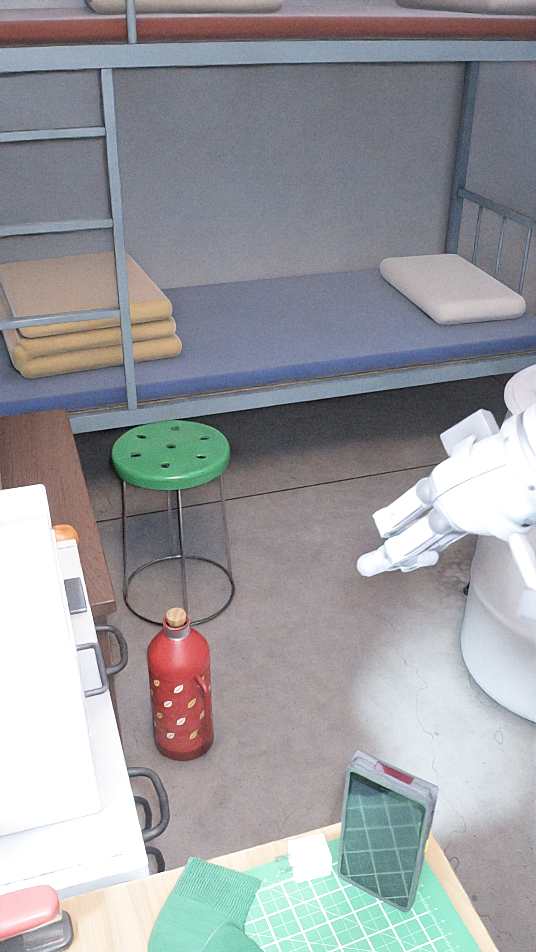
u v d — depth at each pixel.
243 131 2.943
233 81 2.845
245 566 2.391
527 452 0.444
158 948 0.710
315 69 2.909
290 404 3.273
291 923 0.731
